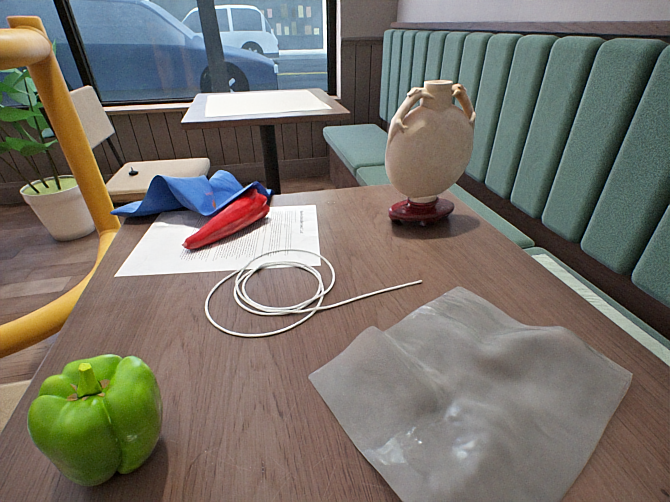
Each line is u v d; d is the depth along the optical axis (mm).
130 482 284
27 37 880
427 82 531
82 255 1953
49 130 2072
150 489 280
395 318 438
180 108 2441
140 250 575
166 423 326
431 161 567
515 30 1223
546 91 1068
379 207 700
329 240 596
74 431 231
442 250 567
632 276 891
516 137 1214
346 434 315
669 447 303
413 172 572
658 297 835
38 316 960
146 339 413
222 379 365
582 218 1010
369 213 679
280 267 532
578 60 953
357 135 2235
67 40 2242
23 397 350
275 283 499
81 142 1184
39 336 956
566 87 999
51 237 2122
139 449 266
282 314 444
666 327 889
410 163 562
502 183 1313
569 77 986
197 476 287
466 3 1708
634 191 854
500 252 561
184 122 1326
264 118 1380
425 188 597
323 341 408
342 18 2405
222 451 304
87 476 252
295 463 295
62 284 1736
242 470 291
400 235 608
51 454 240
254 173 2809
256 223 649
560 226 1081
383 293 479
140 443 264
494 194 1477
